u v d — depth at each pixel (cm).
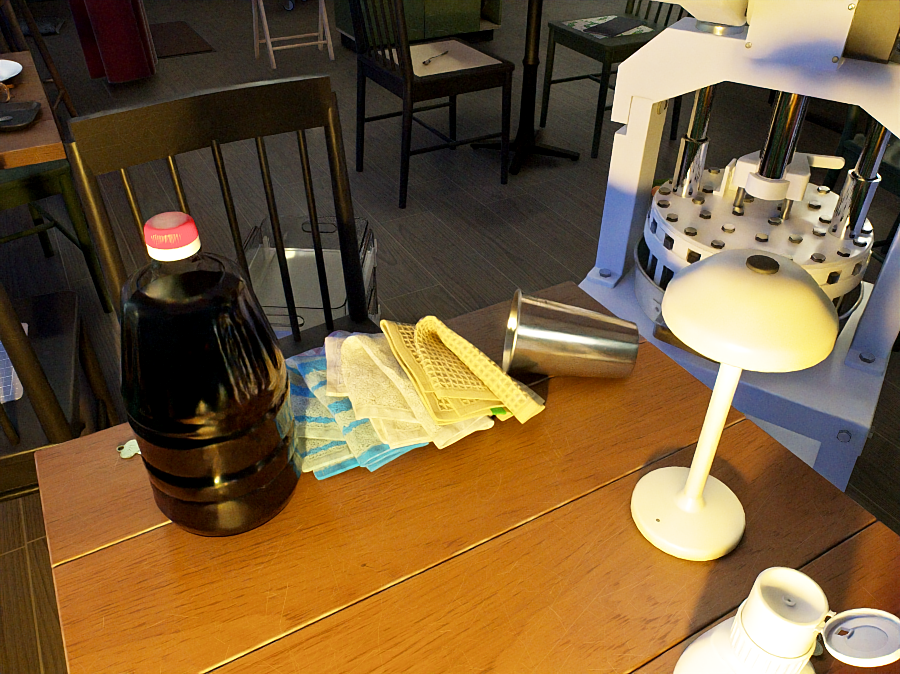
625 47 282.0
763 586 39.1
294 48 431.9
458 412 64.9
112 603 53.3
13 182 178.0
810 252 106.2
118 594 53.9
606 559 56.9
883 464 166.8
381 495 61.8
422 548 57.5
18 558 143.9
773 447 66.9
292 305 123.5
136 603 53.3
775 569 39.8
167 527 58.9
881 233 255.9
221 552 57.0
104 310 211.2
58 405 104.0
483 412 66.1
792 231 111.3
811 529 59.4
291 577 55.3
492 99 363.2
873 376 111.2
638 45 284.7
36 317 131.7
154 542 57.7
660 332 113.3
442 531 58.9
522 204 270.6
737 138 325.6
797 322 43.7
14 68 149.8
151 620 52.2
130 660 49.8
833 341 45.0
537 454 65.9
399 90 248.9
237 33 457.7
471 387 66.8
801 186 110.5
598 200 274.0
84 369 146.1
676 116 316.1
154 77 386.1
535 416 69.9
